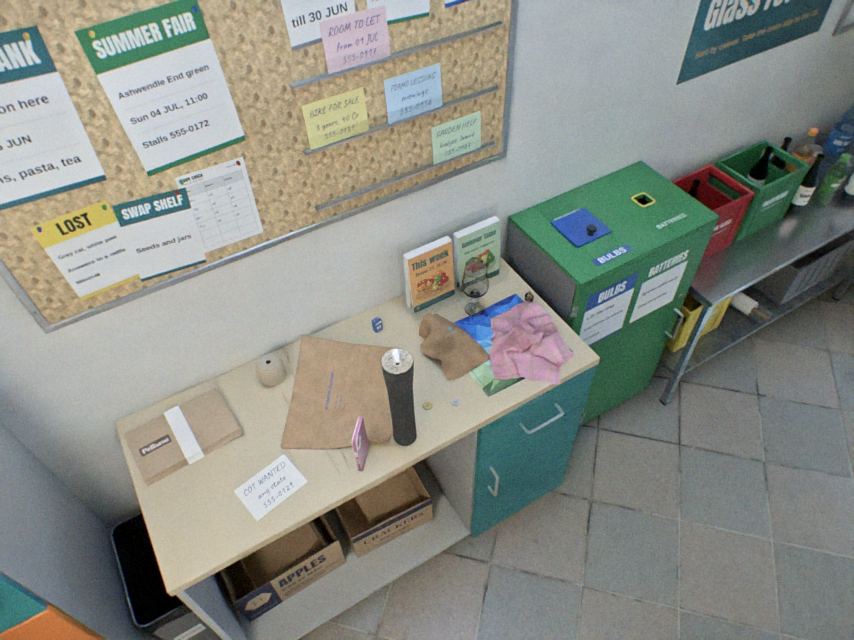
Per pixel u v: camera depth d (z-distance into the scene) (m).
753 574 2.238
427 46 1.386
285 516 1.489
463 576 2.253
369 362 1.768
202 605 1.584
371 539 2.140
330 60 1.296
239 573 2.163
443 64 1.459
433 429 1.637
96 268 1.334
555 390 1.766
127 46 1.088
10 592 1.176
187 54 1.148
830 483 2.459
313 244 1.637
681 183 2.281
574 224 1.938
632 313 2.095
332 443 1.609
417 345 1.821
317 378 1.732
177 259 1.424
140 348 1.562
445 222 1.850
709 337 2.718
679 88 2.017
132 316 1.487
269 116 1.315
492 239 1.882
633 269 1.890
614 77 1.822
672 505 2.412
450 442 1.630
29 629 1.285
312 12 1.218
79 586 1.488
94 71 1.087
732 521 2.366
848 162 2.538
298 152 1.410
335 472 1.562
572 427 2.035
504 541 2.333
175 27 1.108
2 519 1.254
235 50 1.190
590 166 2.041
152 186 1.281
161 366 1.637
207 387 1.738
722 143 2.380
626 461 2.538
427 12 1.347
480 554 2.303
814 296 2.877
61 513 1.597
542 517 2.391
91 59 1.072
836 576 2.227
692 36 1.878
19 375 1.430
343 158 1.485
